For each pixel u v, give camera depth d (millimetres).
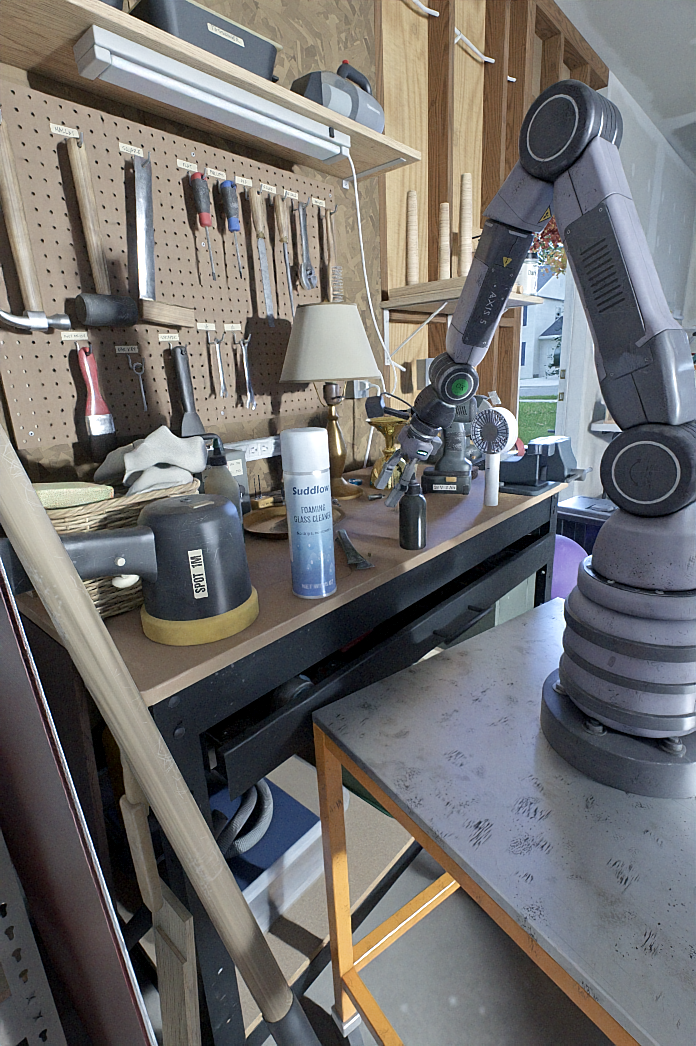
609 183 503
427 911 950
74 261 992
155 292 1079
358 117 1225
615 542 547
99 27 801
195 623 615
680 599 515
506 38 2002
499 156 2110
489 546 1136
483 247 618
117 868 1046
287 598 738
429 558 911
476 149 2119
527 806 548
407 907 940
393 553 897
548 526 1438
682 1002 376
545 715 642
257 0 1211
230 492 903
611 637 544
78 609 485
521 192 566
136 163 1012
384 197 1637
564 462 1204
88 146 978
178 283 1153
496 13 1991
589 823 524
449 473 1274
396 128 1749
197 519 599
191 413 1172
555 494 1377
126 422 1116
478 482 1402
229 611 636
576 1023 930
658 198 3803
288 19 1280
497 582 1135
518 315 2447
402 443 775
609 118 512
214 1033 722
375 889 1002
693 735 575
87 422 1012
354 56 1454
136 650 616
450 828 526
